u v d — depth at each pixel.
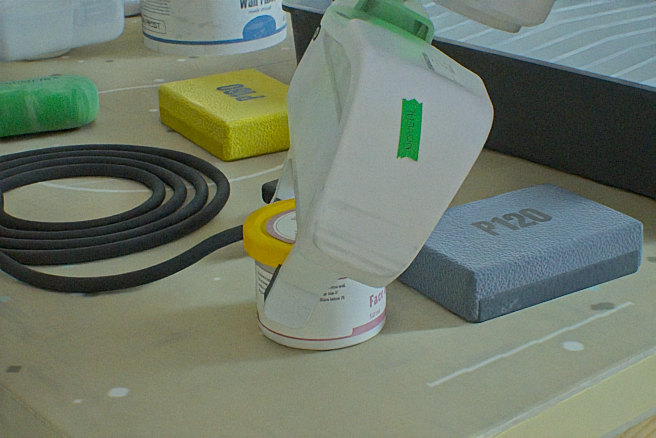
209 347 0.560
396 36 0.495
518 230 0.606
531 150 0.754
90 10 1.095
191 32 1.000
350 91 0.453
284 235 0.552
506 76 0.749
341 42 0.487
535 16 0.502
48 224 0.677
